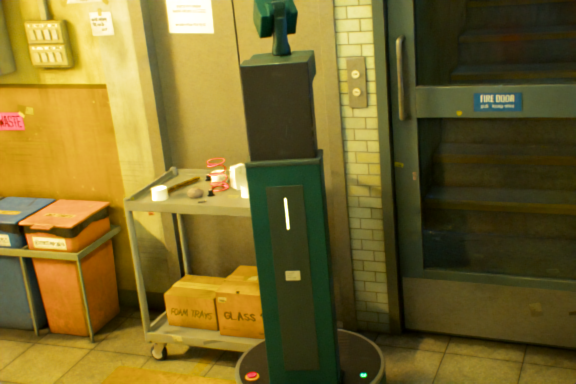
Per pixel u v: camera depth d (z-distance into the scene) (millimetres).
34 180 4103
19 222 3792
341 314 3787
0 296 4004
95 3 3647
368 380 2878
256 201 2642
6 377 3640
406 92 3303
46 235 3762
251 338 3478
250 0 3440
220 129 3694
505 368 3340
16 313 4008
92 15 3670
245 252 3865
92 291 3871
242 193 3349
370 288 3624
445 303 3549
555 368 3315
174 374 3516
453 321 3564
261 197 2636
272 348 2812
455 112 3259
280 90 2528
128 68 3696
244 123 3640
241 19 3482
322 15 3279
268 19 2622
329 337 2771
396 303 3590
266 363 3040
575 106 3094
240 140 3676
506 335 3497
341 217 3545
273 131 2573
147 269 4037
